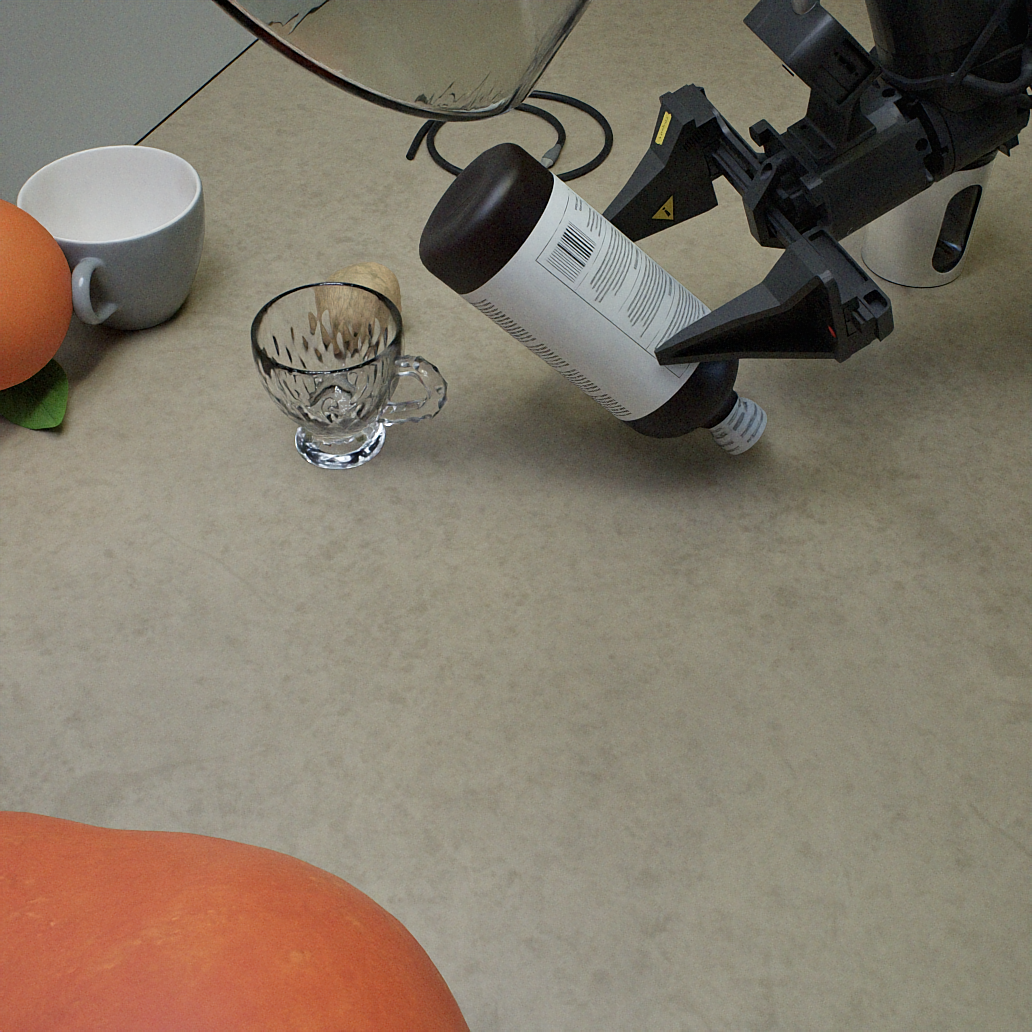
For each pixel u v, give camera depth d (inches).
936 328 29.74
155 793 21.03
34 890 11.99
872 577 24.39
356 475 26.24
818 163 22.89
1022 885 19.98
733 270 31.29
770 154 24.26
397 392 28.05
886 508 25.67
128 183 29.90
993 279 31.10
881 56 23.05
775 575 24.41
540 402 27.85
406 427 27.26
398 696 22.41
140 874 12.25
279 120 36.17
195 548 24.81
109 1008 10.49
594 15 40.88
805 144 23.10
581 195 33.58
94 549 24.77
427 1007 11.51
